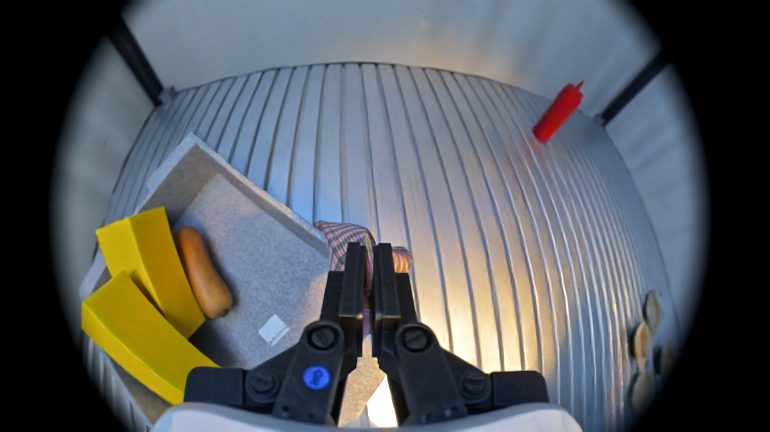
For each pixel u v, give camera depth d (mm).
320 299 265
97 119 213
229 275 259
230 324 233
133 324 107
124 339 92
